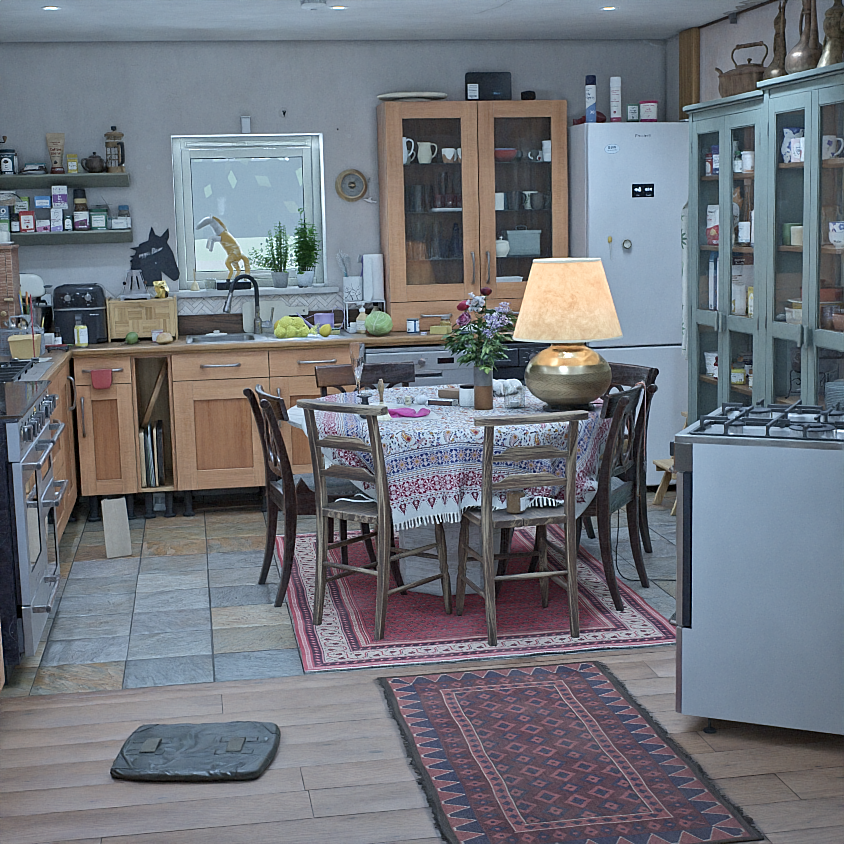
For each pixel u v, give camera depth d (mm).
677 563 4036
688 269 6622
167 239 7559
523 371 7368
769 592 3932
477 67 7719
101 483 7103
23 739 4179
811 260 5276
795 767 3834
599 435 5420
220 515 7270
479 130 7432
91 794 3767
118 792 3776
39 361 6268
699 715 4074
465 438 5057
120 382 7045
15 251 7022
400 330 7517
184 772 3835
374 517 5051
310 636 5126
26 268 7463
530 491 5176
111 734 4206
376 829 3514
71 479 6847
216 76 7487
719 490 3950
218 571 6124
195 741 4066
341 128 7641
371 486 5157
